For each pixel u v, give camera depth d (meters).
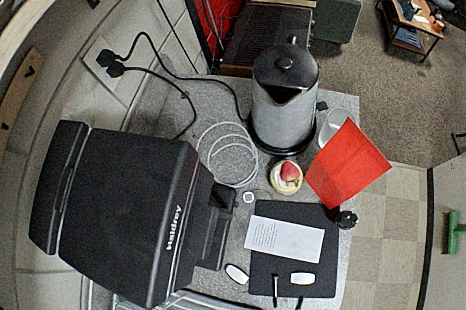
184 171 0.222
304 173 0.513
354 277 1.227
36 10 0.057
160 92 0.560
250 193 0.494
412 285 1.175
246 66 0.689
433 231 1.209
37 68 0.186
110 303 0.411
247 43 0.742
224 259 0.458
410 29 1.722
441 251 1.070
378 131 1.533
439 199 1.217
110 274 0.178
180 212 0.225
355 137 0.315
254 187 0.507
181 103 0.588
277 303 0.424
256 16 0.783
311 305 0.420
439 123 1.547
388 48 1.752
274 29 0.751
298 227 0.471
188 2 0.572
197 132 0.556
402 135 1.518
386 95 1.635
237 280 0.437
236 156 0.532
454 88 1.673
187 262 0.260
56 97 0.252
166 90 0.588
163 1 0.463
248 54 0.710
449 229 0.990
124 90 0.433
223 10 0.877
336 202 0.417
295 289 0.430
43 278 0.227
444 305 0.863
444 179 1.195
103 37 0.319
